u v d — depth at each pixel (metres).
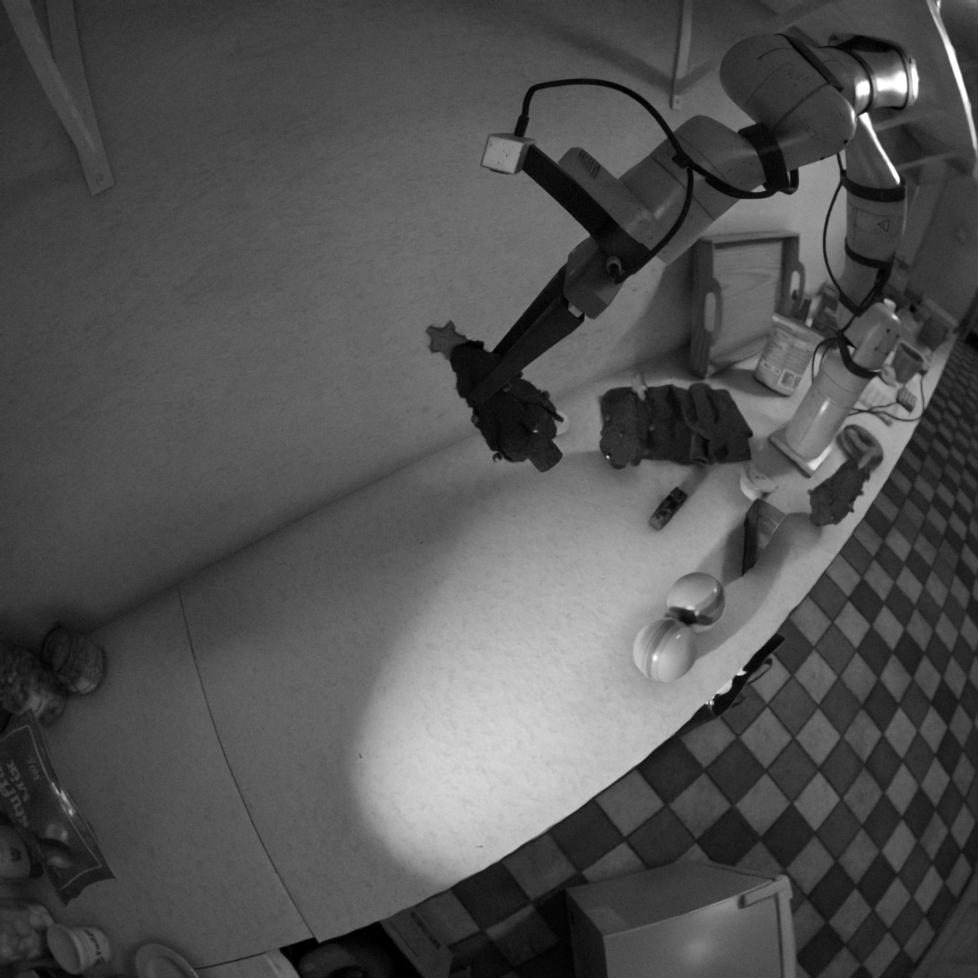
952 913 0.461
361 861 0.380
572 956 0.744
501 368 0.369
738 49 0.155
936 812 0.766
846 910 0.663
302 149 0.311
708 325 0.835
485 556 0.623
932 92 0.287
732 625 0.547
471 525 0.654
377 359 0.549
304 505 0.652
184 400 0.423
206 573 0.602
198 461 0.487
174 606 0.567
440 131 0.365
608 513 0.664
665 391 0.802
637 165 0.247
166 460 0.455
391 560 0.620
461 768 0.452
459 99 0.343
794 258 0.853
